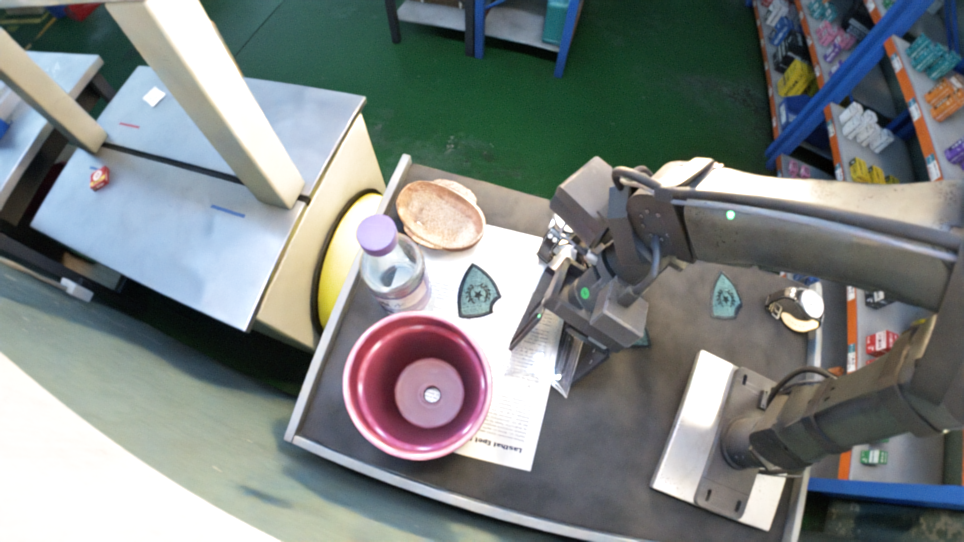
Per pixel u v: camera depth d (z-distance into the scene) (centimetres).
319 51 200.1
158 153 85.3
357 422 36.3
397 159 174.5
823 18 152.4
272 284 76.9
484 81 191.9
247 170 67.3
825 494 124.2
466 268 55.4
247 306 72.5
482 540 38.9
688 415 47.6
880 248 16.0
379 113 183.7
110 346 58.1
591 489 45.8
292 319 88.5
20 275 75.3
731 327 53.2
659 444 47.7
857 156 121.4
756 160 181.2
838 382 27.8
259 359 143.1
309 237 86.4
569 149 178.3
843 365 131.4
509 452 47.3
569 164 175.4
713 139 184.3
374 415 40.5
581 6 198.9
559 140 179.9
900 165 121.9
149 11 34.3
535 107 186.5
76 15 221.8
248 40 206.0
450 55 198.4
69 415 22.9
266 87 92.2
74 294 100.3
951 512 74.4
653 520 44.3
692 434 46.7
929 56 83.0
